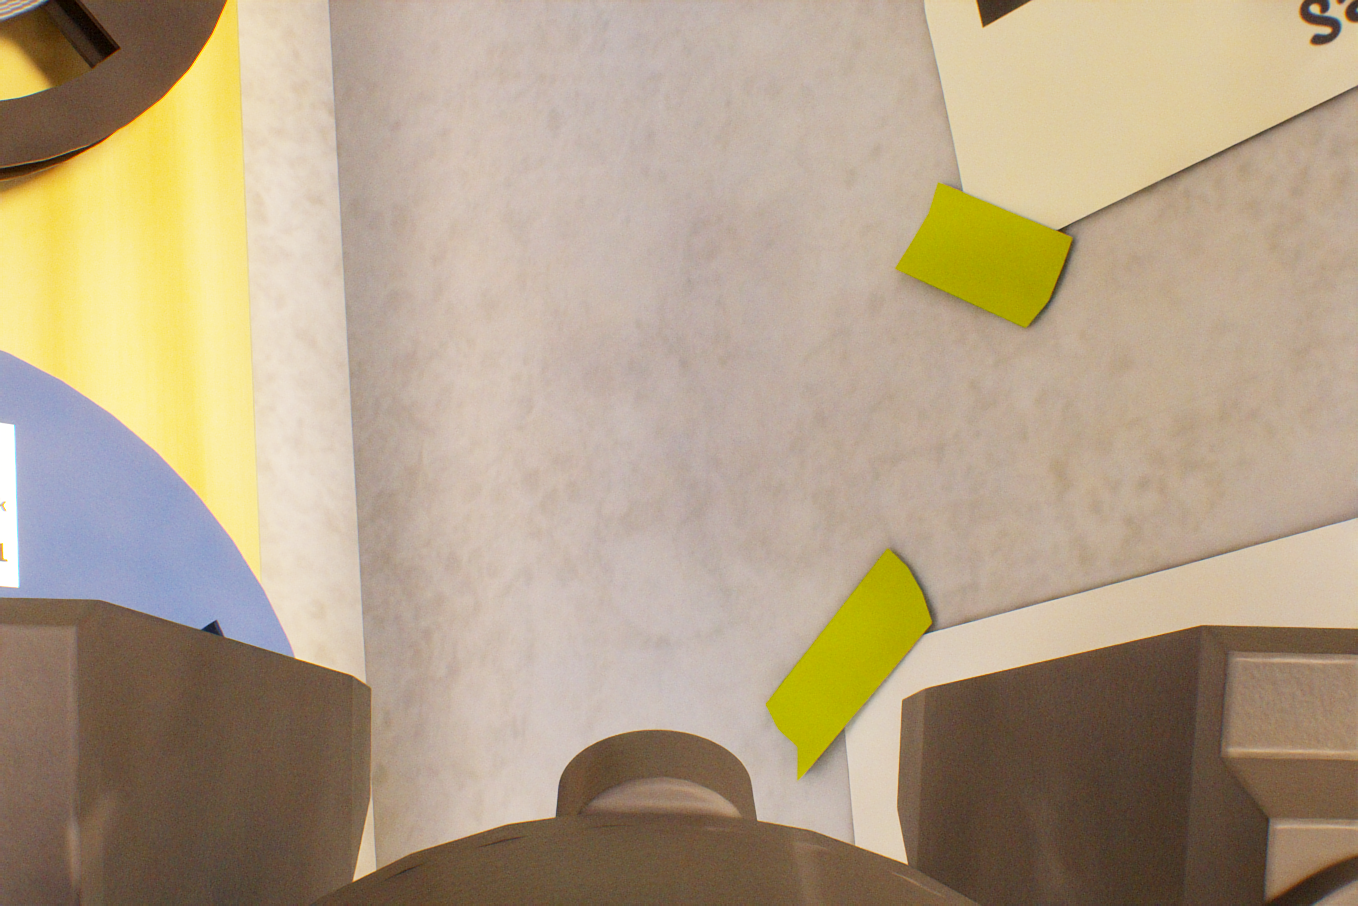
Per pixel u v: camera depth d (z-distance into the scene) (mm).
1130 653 152
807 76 485
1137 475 413
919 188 459
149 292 531
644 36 523
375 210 585
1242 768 134
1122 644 153
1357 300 387
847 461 461
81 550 436
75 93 484
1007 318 437
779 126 489
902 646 443
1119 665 154
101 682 140
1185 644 143
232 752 166
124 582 441
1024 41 443
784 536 470
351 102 599
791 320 478
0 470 429
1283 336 396
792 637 465
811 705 457
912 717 206
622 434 509
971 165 449
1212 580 397
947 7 457
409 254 572
